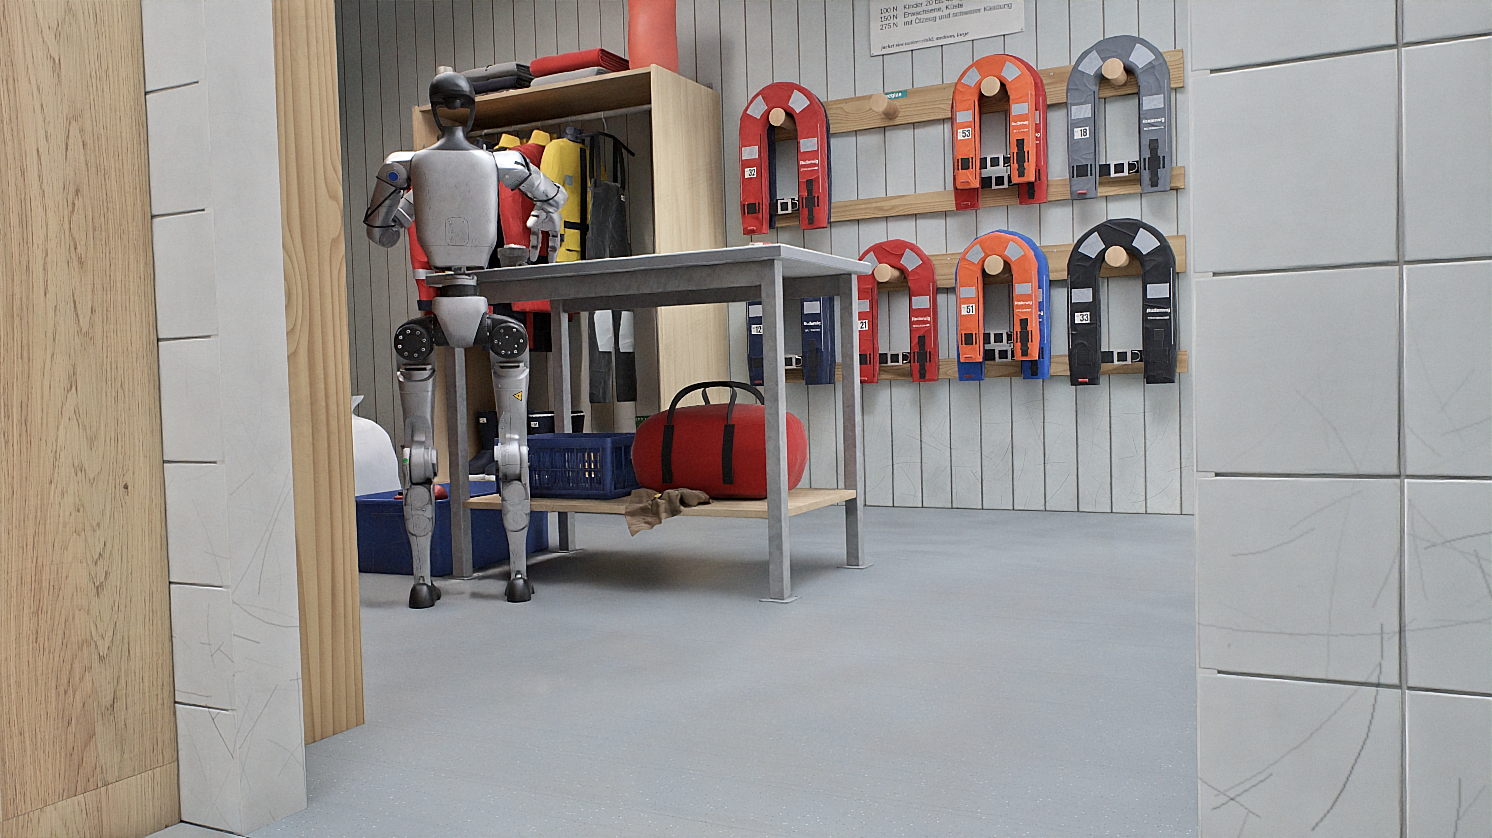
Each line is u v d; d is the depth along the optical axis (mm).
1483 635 793
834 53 4649
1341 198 820
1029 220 4323
